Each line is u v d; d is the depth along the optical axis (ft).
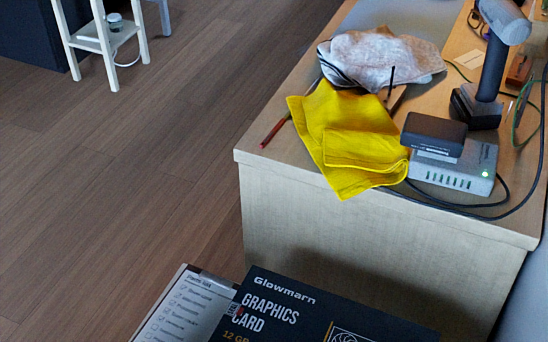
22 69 9.402
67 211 7.043
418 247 3.554
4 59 9.630
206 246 6.630
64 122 8.356
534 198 3.356
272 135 3.749
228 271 6.365
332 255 3.956
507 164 3.575
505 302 3.869
